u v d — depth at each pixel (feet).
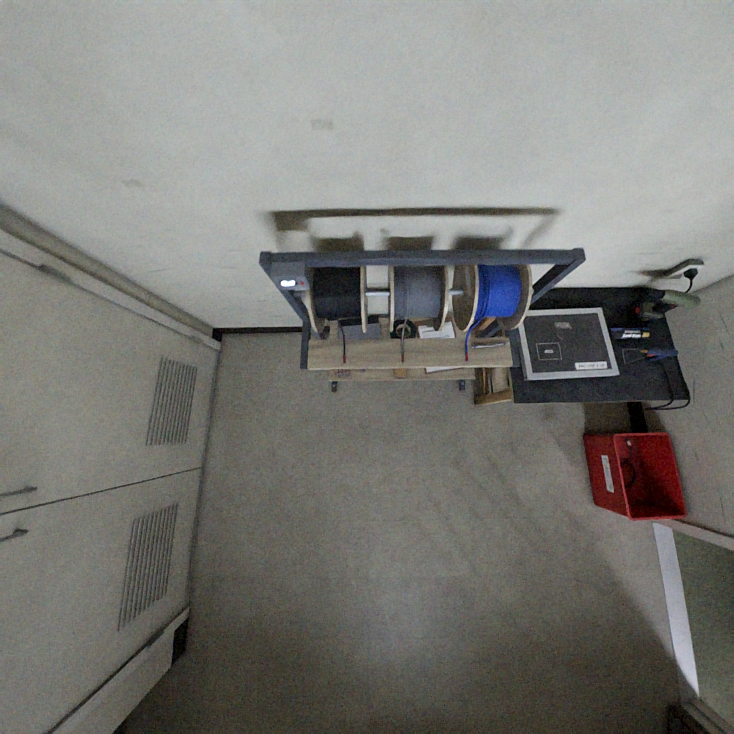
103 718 3.263
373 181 2.421
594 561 5.104
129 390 3.958
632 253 3.460
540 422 5.788
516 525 5.294
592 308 4.145
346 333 5.235
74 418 3.190
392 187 2.487
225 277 3.985
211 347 6.019
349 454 5.675
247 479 5.572
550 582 5.031
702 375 4.389
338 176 2.366
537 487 5.464
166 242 3.177
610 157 2.163
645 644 4.727
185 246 3.261
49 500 2.890
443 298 2.733
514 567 5.108
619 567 5.067
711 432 4.252
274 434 5.794
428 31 1.440
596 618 4.860
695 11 1.288
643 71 1.578
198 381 5.540
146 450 4.232
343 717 4.540
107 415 3.611
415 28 1.428
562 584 5.018
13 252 2.580
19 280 2.662
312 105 1.809
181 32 1.413
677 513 4.630
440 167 2.286
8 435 2.559
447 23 1.406
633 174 2.312
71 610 3.031
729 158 2.109
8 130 1.840
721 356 4.109
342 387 6.031
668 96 1.703
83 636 3.136
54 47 1.422
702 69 1.539
